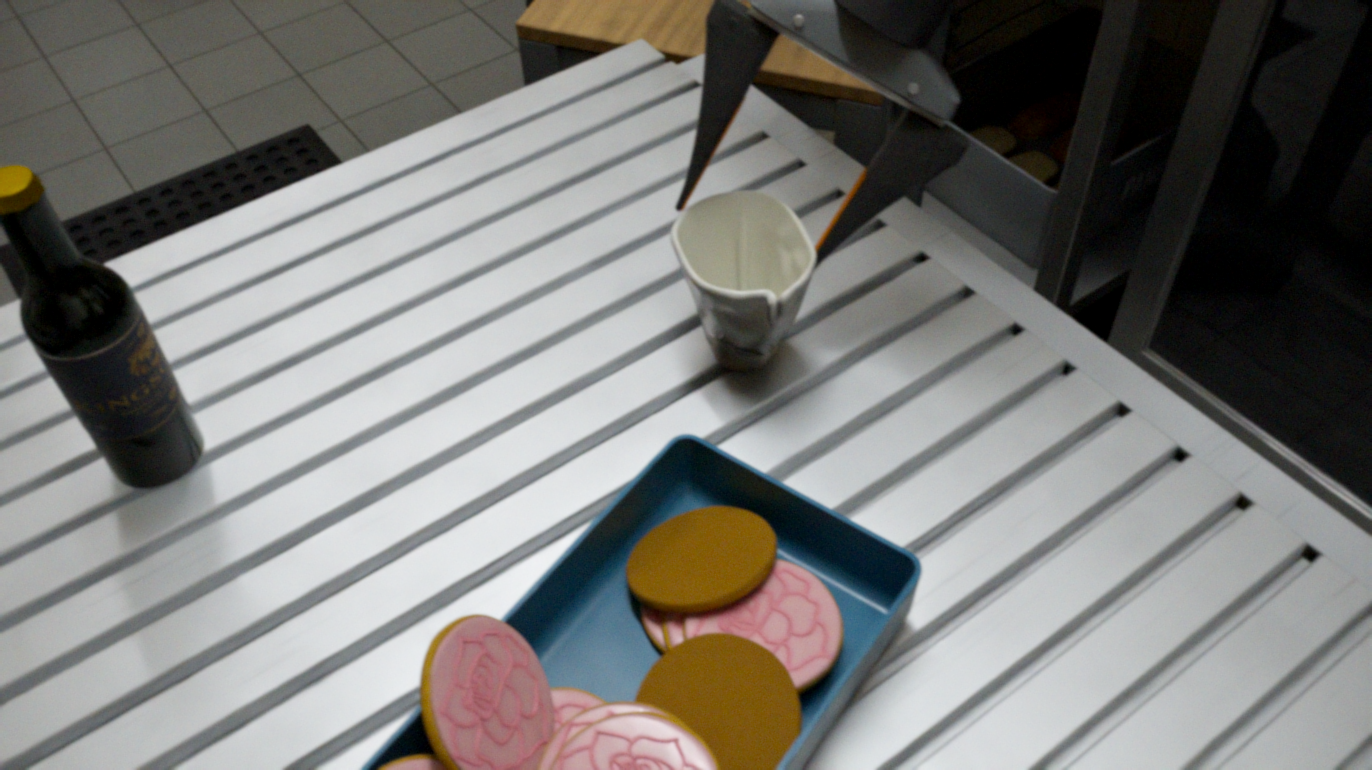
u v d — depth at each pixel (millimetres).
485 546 653
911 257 799
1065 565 635
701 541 621
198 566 649
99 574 653
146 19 2638
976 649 603
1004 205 1726
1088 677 591
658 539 631
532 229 827
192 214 2172
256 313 779
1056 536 651
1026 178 1663
